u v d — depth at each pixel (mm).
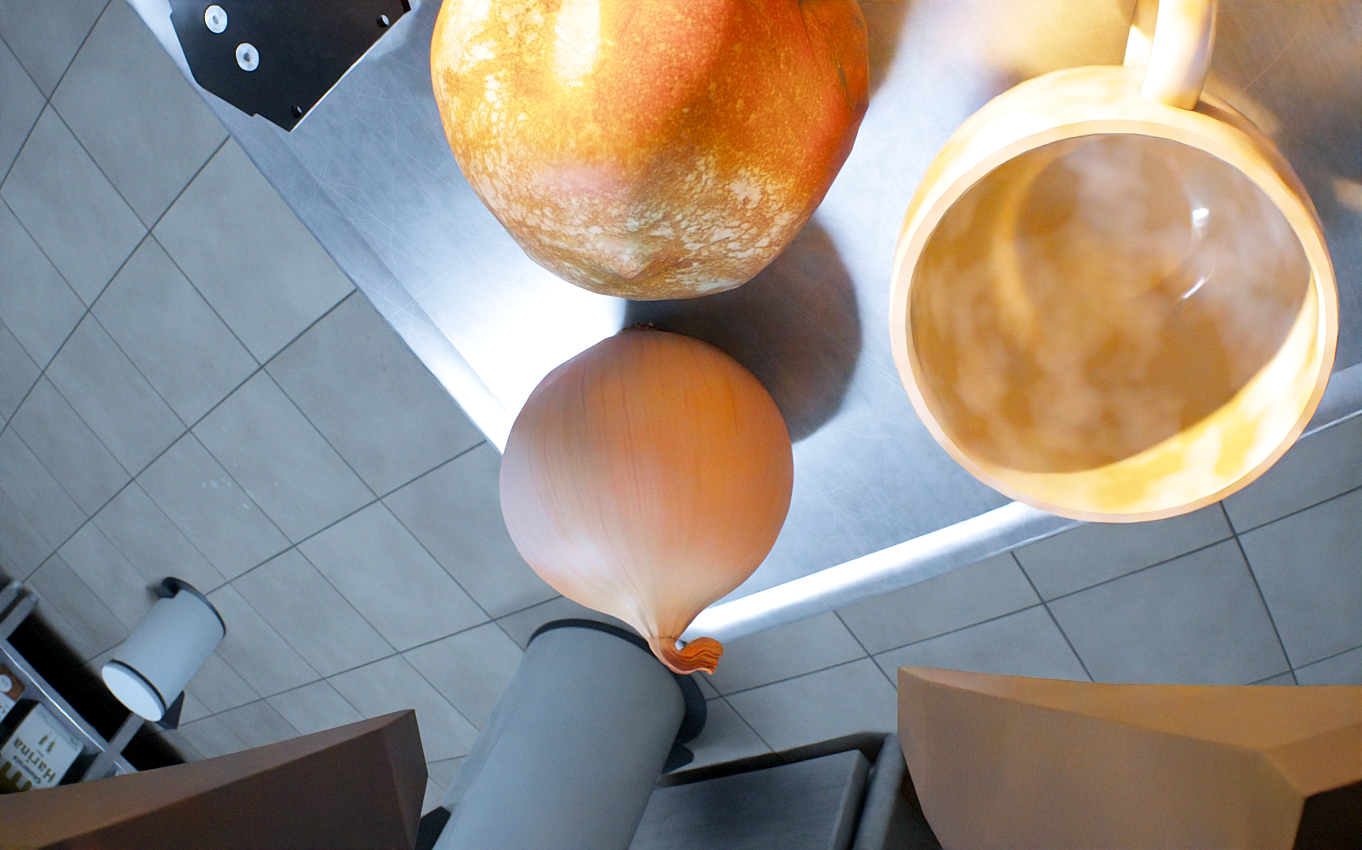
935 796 114
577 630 1798
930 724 114
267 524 1978
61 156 1594
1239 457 204
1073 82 183
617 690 1708
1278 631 1348
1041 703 89
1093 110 172
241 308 1652
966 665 1585
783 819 1685
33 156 1618
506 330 325
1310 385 184
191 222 1578
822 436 309
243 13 249
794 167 217
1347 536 1220
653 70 199
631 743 1666
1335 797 51
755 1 199
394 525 1838
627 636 1786
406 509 1800
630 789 1630
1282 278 206
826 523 328
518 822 1488
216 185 1515
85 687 2901
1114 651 1472
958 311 243
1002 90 233
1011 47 226
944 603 1525
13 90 1543
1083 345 249
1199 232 227
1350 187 212
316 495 1867
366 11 239
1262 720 64
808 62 206
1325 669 1355
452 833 1484
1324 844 52
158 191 1564
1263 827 55
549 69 208
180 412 1873
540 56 208
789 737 1828
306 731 2454
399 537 1853
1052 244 243
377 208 314
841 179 261
